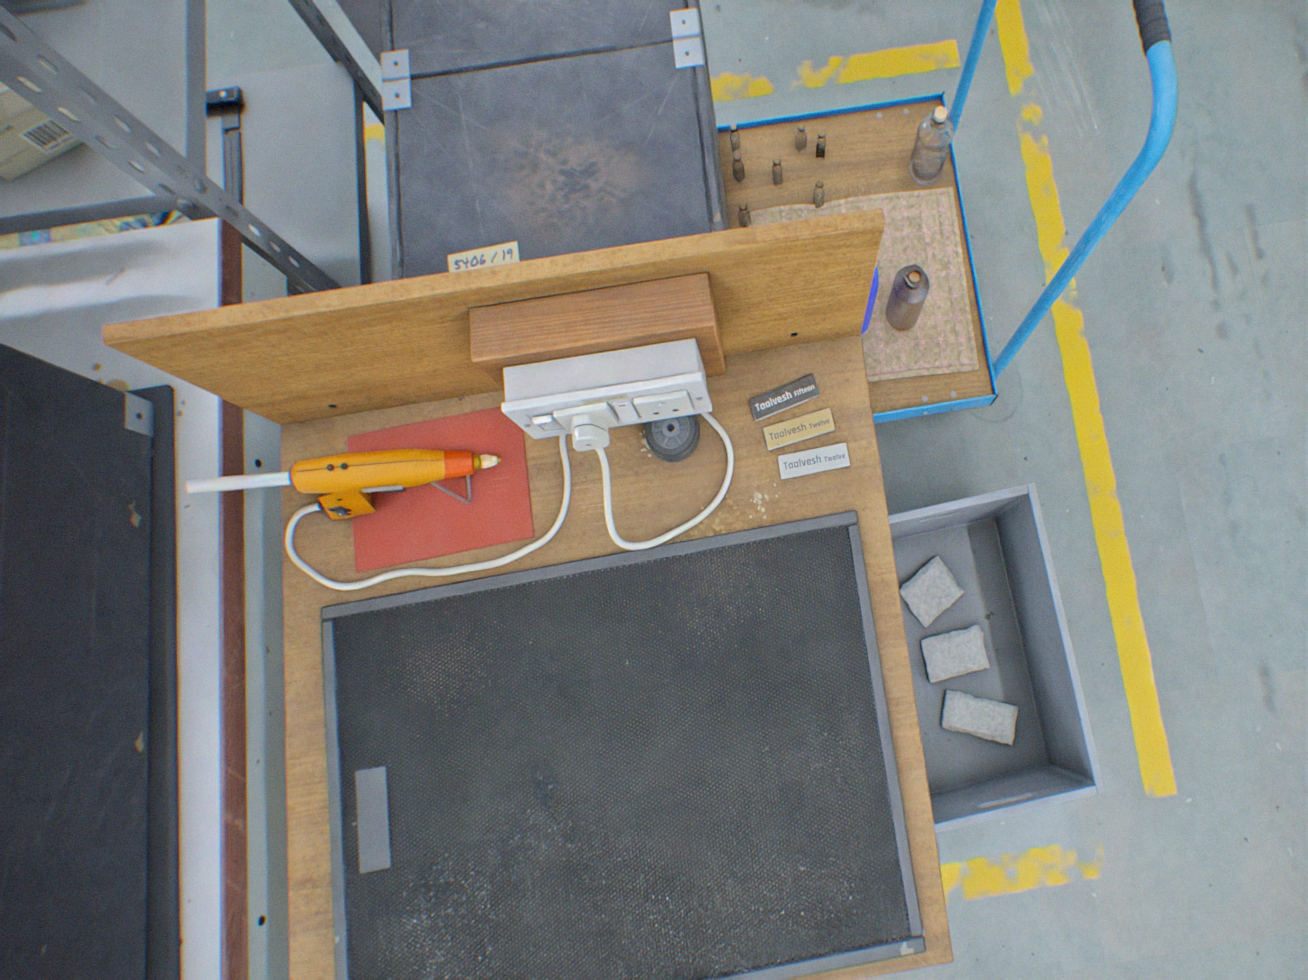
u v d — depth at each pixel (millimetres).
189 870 739
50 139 821
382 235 1581
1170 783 1519
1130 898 1484
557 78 918
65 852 647
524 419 682
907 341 1492
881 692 774
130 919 700
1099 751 1529
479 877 746
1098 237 1000
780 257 656
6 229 849
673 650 782
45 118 802
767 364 843
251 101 1242
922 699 1530
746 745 766
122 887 696
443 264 879
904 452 1629
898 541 1582
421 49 925
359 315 637
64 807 651
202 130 872
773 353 845
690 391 681
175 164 820
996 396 1465
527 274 625
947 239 1528
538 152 902
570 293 655
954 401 1464
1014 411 1644
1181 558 1592
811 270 688
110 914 681
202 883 737
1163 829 1505
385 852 749
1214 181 1733
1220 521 1605
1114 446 1632
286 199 1213
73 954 643
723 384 840
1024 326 1284
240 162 1220
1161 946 1470
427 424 830
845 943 746
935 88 1771
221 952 726
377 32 1229
